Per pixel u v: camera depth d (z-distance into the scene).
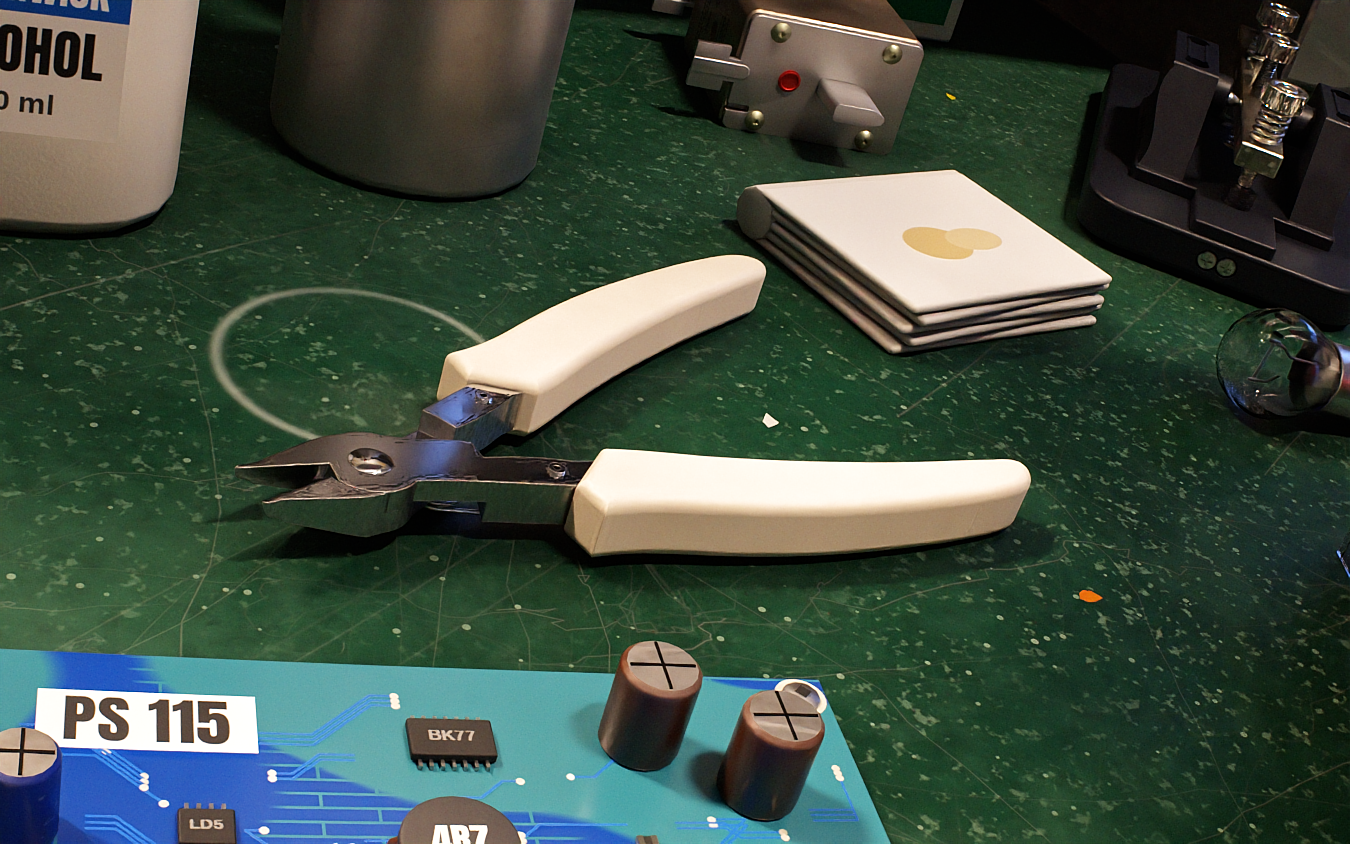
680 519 0.248
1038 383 0.335
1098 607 0.273
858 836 0.201
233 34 0.378
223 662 0.197
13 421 0.240
